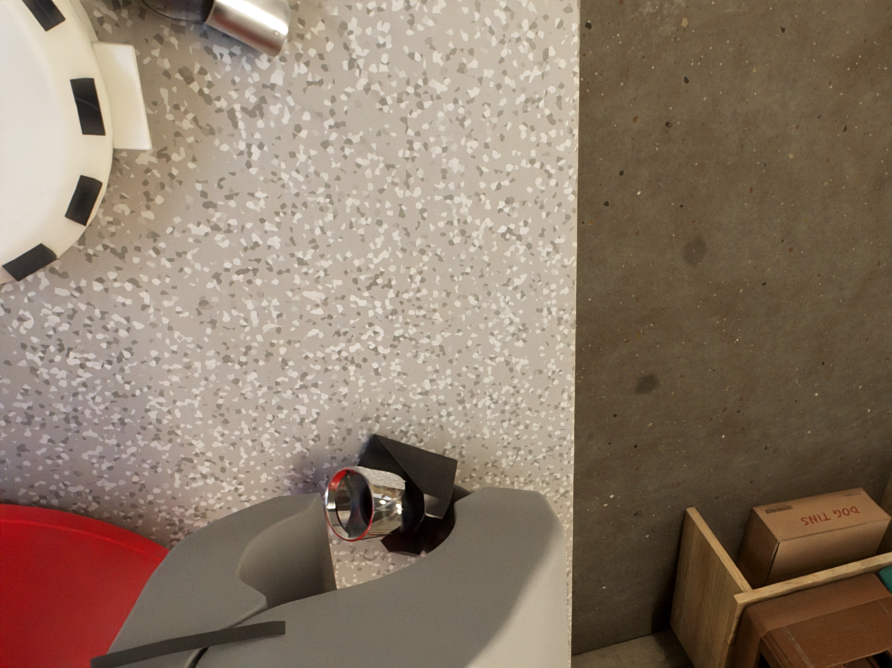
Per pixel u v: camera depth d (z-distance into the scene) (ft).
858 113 4.411
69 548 1.067
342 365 1.134
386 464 1.203
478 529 0.587
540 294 1.167
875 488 6.675
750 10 3.867
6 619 0.930
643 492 5.772
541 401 1.291
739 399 5.499
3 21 0.697
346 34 0.882
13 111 0.739
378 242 1.040
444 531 1.205
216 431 1.135
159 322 1.012
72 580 1.025
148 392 1.065
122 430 1.087
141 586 1.100
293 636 0.459
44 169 0.775
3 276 0.839
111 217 0.919
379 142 0.964
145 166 0.898
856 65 4.228
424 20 0.898
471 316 1.153
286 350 1.092
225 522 0.623
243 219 0.968
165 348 1.036
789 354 5.387
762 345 5.256
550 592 0.541
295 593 0.644
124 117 0.806
